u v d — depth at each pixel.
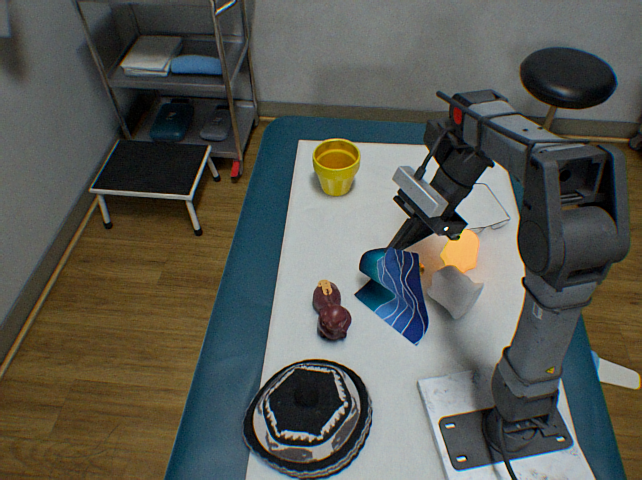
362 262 0.869
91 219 2.000
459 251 0.906
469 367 0.814
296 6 1.981
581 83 1.641
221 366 0.822
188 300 1.744
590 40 1.960
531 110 2.239
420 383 0.780
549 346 0.557
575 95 1.623
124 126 2.000
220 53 1.692
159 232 1.952
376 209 1.049
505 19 1.932
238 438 0.746
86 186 1.982
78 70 1.882
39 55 1.652
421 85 2.200
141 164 1.905
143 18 2.091
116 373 1.567
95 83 2.007
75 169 1.913
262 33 2.087
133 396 1.517
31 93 1.628
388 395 0.784
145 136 2.166
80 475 1.370
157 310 1.718
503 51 2.035
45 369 1.577
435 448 0.731
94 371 1.572
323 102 2.326
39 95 1.668
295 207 1.055
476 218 1.030
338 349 0.837
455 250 0.910
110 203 2.058
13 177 1.574
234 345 0.847
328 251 0.975
